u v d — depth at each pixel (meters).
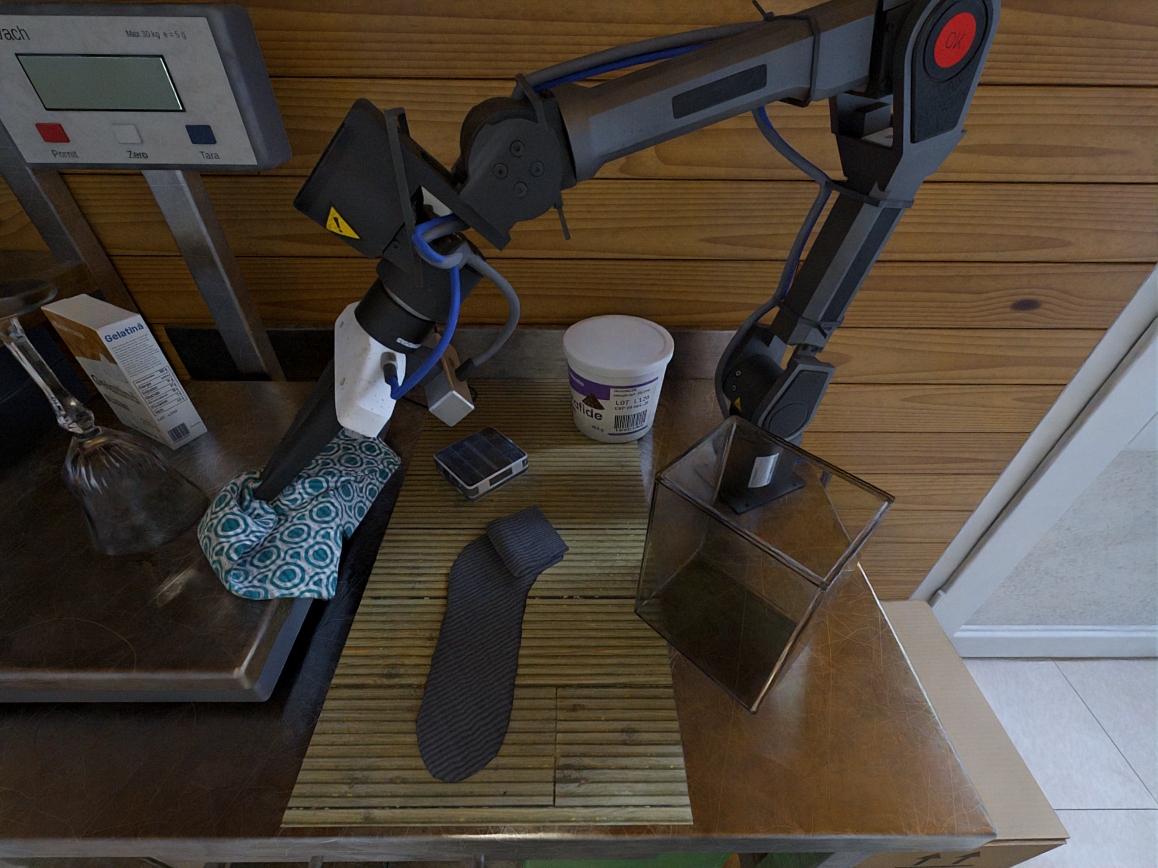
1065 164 0.605
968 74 0.327
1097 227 0.652
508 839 0.343
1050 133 0.585
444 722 0.391
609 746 0.384
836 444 0.882
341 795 0.358
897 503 0.977
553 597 0.480
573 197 0.625
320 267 0.678
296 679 0.421
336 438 0.504
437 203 0.613
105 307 0.453
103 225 0.642
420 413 0.697
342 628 0.456
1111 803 1.097
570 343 0.605
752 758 0.380
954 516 1.002
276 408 0.560
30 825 0.345
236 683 0.345
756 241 0.661
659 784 0.365
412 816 0.350
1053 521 0.985
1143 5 0.514
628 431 0.637
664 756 0.379
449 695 0.406
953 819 0.352
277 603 0.382
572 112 0.303
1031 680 1.298
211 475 0.480
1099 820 1.074
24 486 0.467
